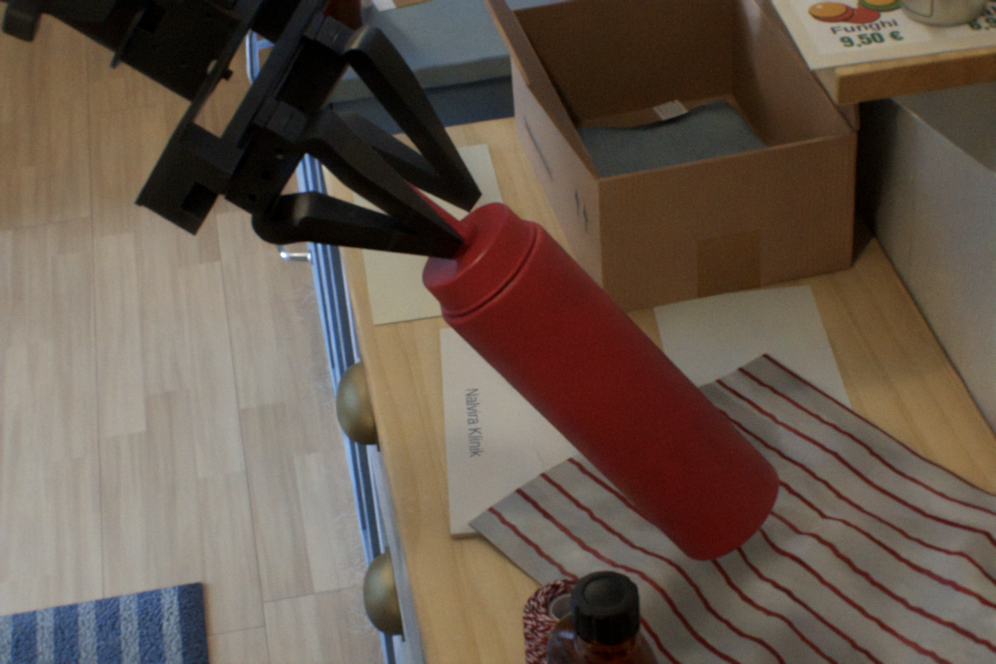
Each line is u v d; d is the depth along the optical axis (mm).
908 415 1352
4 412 2773
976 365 1352
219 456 2665
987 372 1333
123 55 757
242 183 746
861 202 1554
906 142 1423
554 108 1398
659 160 1542
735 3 1638
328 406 2734
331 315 2158
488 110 1744
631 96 1677
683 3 1638
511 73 1716
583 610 926
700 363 1412
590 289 791
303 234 757
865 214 1548
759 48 1597
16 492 2634
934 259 1403
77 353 2871
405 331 1467
